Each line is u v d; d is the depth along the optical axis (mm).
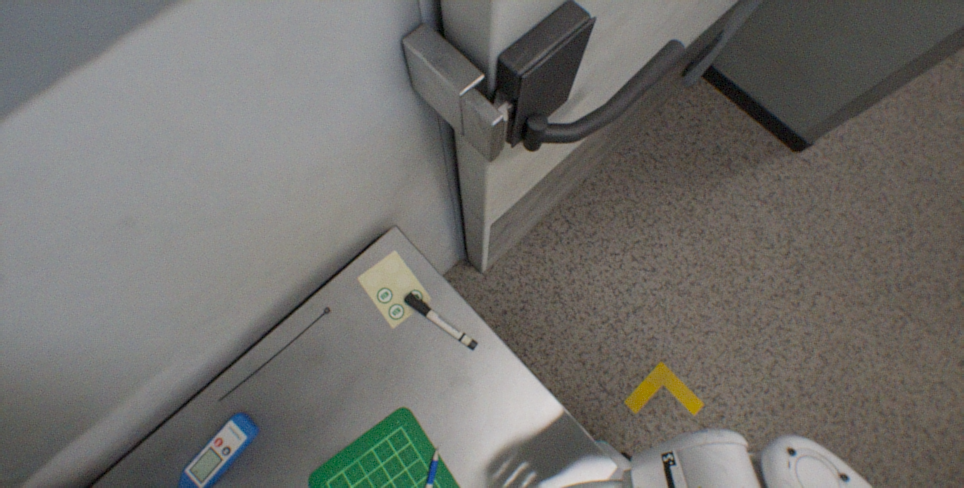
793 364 1364
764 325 1397
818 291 1426
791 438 422
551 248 1466
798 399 1336
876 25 1126
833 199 1514
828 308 1411
